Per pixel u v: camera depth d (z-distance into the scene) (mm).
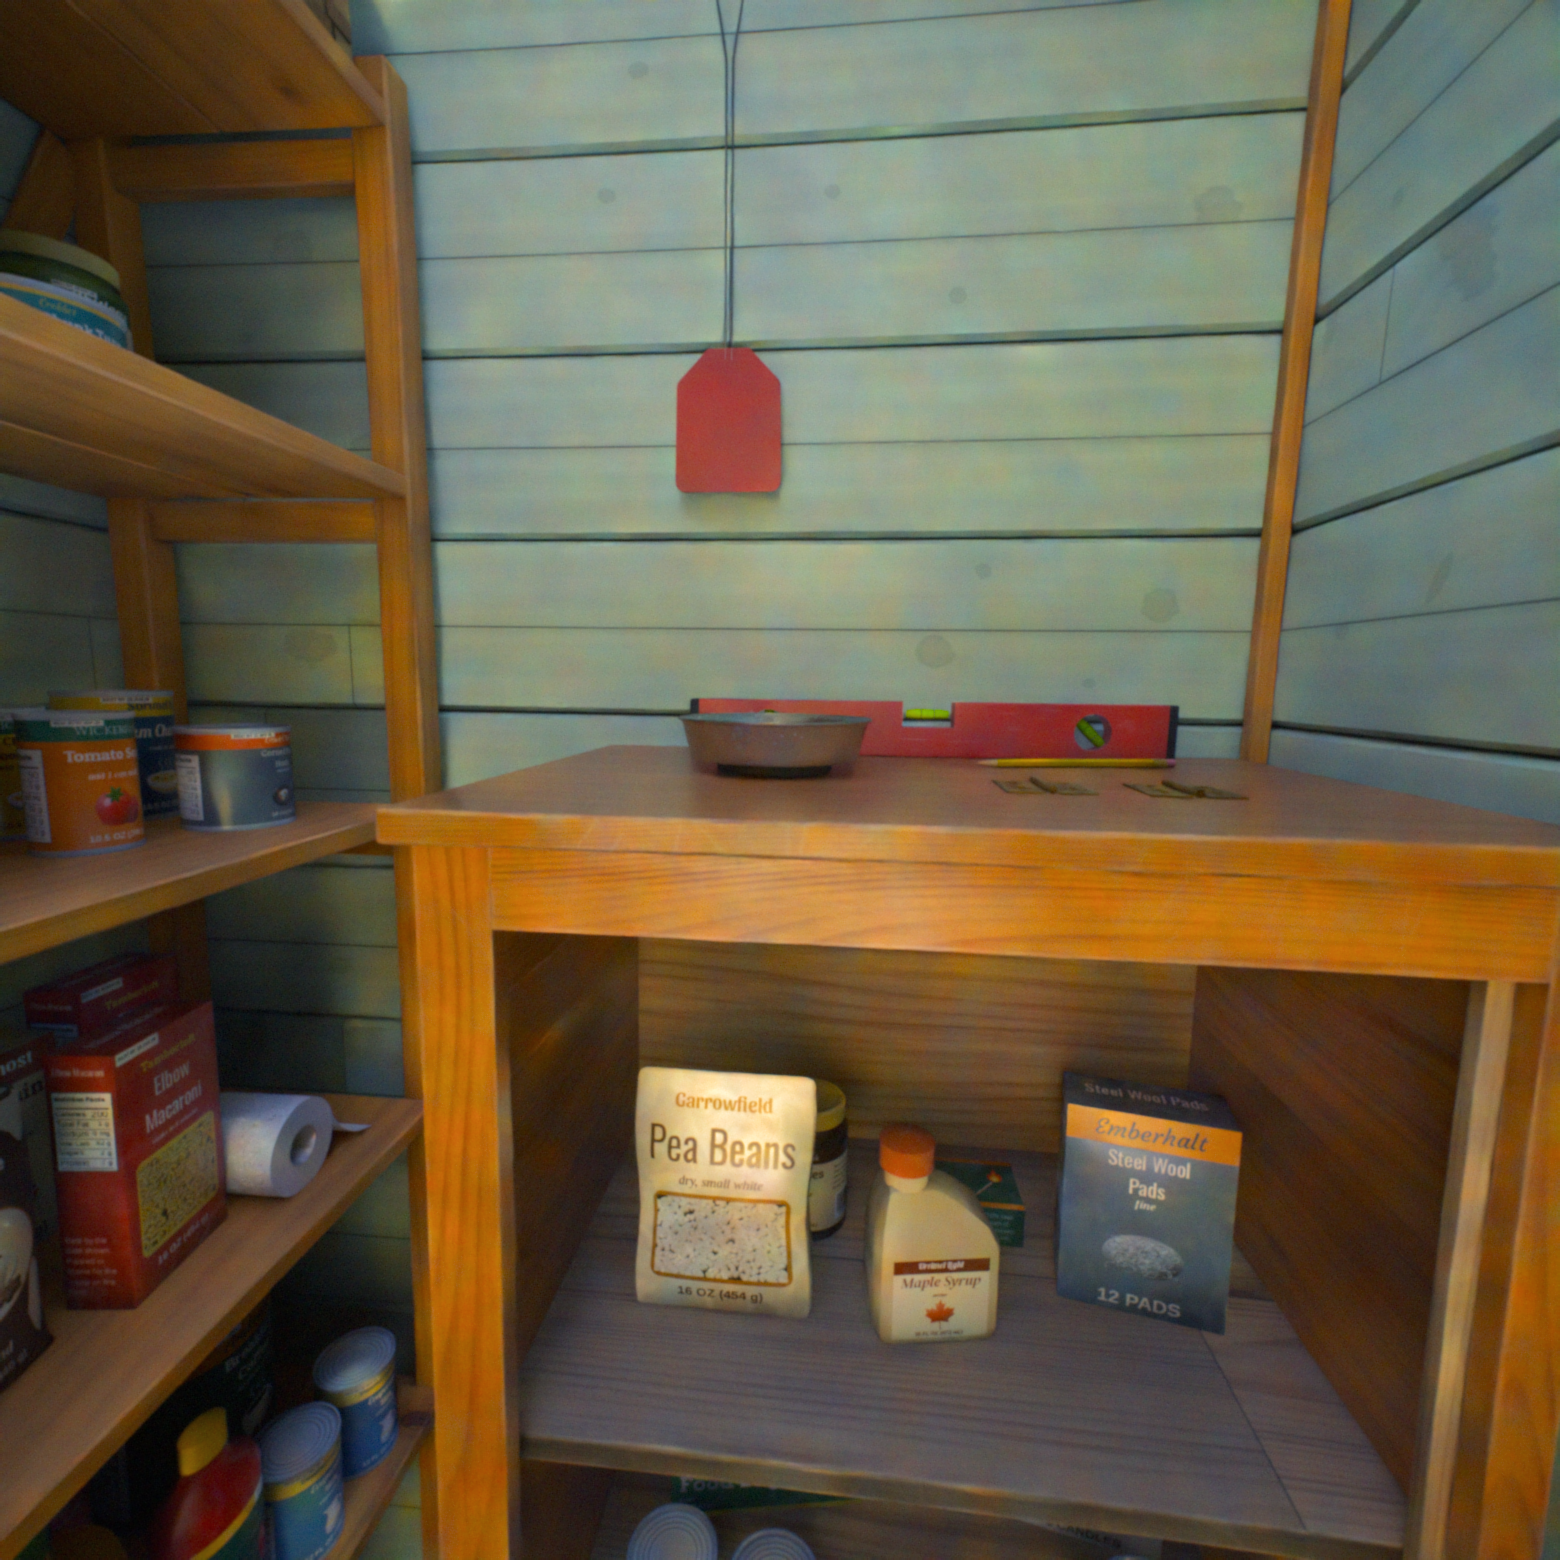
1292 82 692
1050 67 710
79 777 559
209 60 649
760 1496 788
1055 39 707
